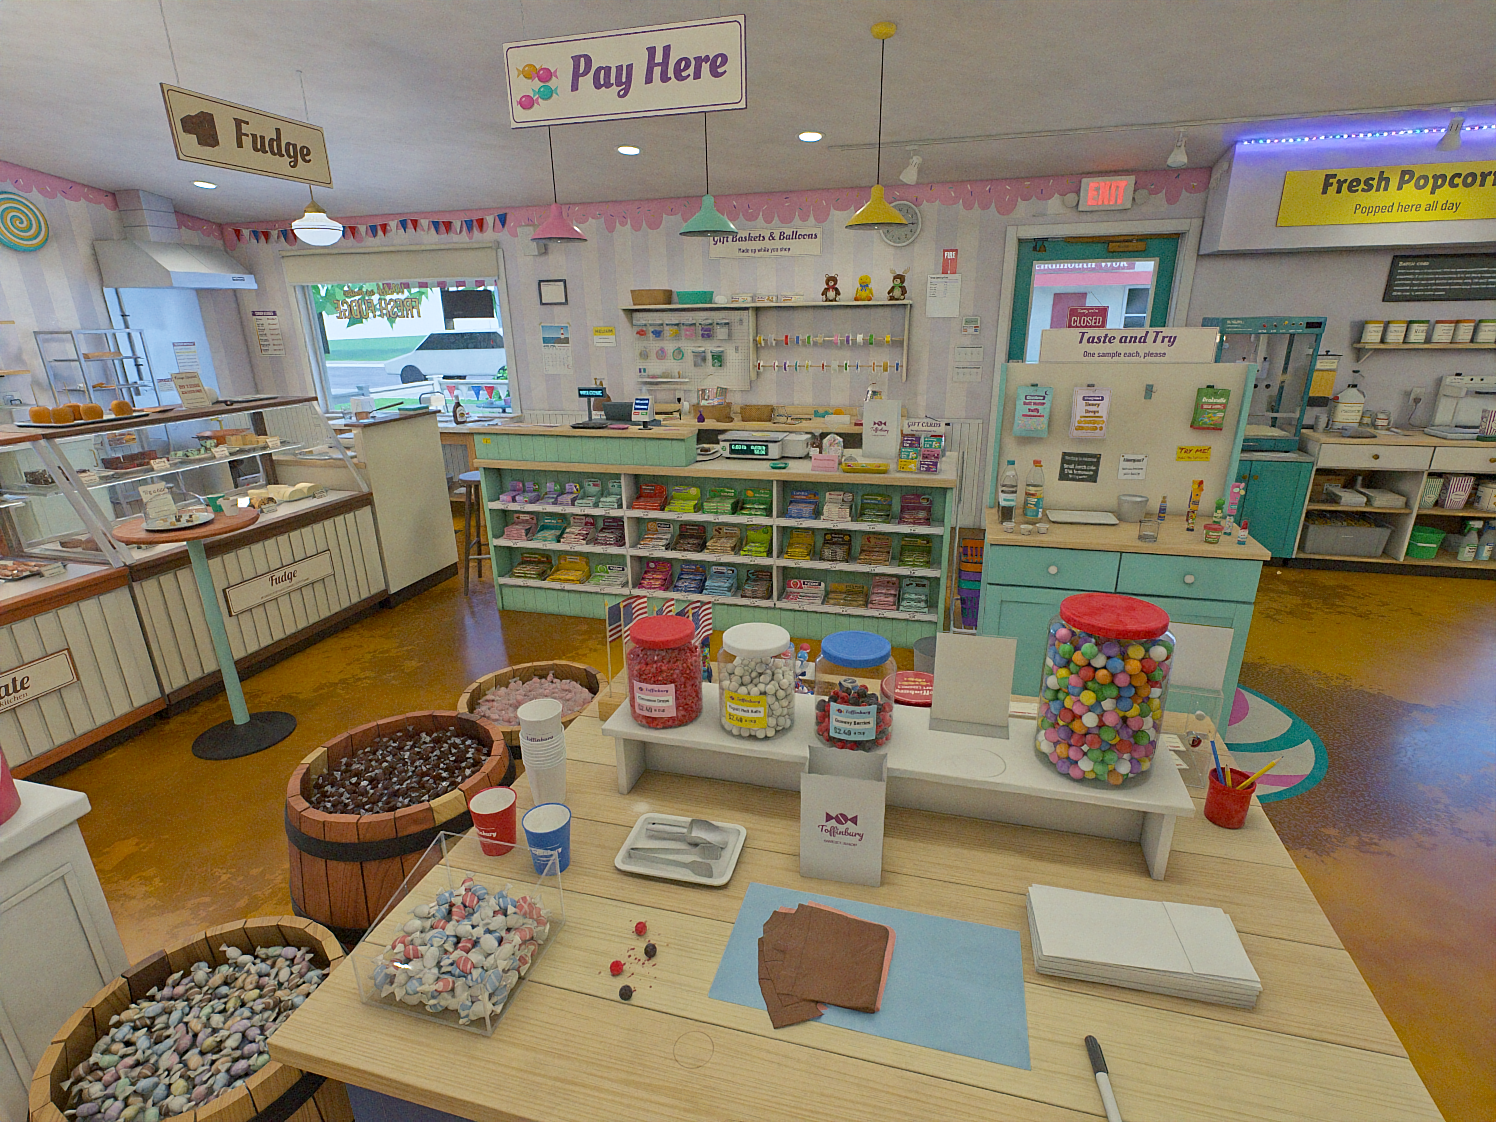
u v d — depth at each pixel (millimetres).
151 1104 1067
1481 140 4195
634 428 4018
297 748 3111
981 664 1352
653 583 4209
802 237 5710
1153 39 3388
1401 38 3325
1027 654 2903
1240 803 1312
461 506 7029
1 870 1192
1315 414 5135
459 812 1472
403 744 1710
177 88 3326
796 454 4078
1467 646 3863
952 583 3888
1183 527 2861
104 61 3868
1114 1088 895
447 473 6809
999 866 1253
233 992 1250
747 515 3925
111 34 3593
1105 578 2736
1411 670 3621
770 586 4094
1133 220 5125
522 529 4323
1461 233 4345
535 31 3462
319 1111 1137
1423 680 3524
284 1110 1086
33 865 1234
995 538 2783
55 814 1244
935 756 1298
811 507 3851
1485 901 2223
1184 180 4979
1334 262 4909
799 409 6113
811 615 4020
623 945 1108
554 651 3970
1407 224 4396
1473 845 2452
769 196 5685
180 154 3359
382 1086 931
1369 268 4871
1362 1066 916
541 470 4326
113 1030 1182
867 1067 924
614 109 2939
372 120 4529
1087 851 1285
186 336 6783
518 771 1899
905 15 3249
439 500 4909
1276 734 3100
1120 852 1281
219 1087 1094
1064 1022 978
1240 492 2688
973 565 3735
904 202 5418
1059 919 1087
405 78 3967
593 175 5404
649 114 2911
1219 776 1354
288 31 3521
